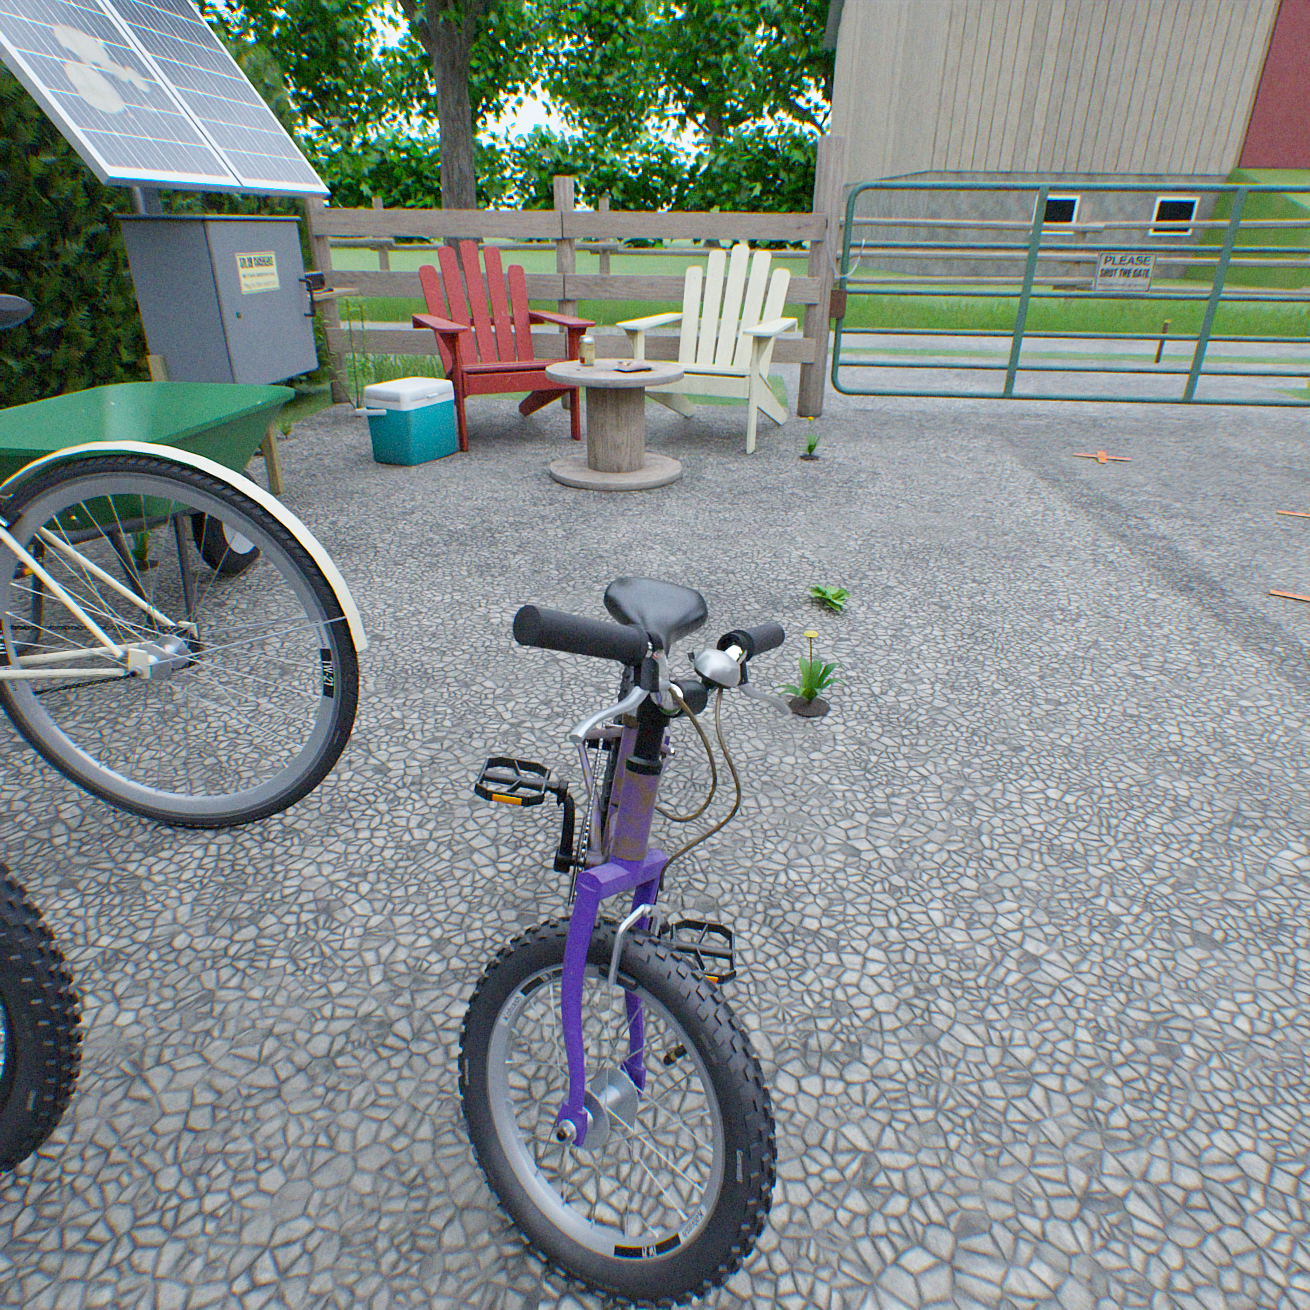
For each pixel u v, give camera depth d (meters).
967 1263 0.980
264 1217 1.020
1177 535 3.327
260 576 2.849
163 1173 1.064
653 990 0.882
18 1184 1.052
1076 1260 0.986
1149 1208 1.039
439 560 2.998
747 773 1.855
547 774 1.295
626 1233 0.925
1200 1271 0.978
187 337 2.868
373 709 2.076
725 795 1.785
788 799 1.772
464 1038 1.016
